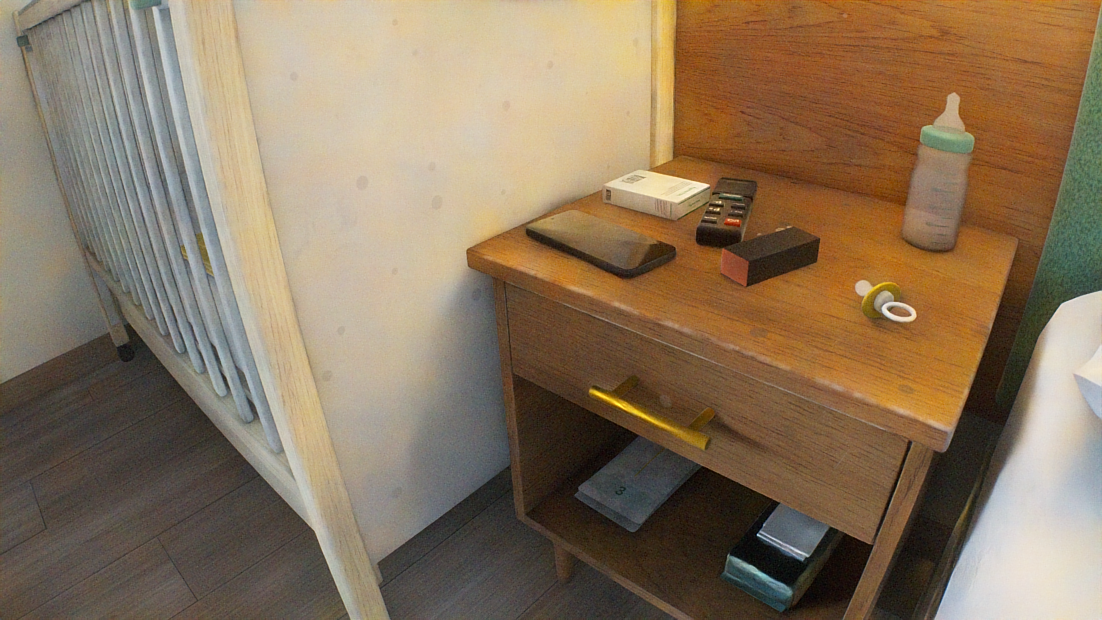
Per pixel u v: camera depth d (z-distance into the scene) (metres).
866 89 0.699
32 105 1.191
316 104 0.505
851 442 0.464
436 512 0.789
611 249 0.610
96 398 1.374
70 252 1.367
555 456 0.854
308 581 0.942
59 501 1.070
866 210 0.709
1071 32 0.519
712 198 0.691
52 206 1.299
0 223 1.211
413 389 0.695
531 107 0.697
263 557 0.981
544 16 0.666
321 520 0.635
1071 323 0.482
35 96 1.144
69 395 1.386
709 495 0.856
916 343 0.465
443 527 1.042
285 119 0.489
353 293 0.597
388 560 0.982
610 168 0.842
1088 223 0.556
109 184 0.871
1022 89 0.577
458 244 0.680
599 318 0.596
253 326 0.521
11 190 1.211
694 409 0.561
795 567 0.686
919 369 0.436
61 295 1.376
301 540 1.016
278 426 0.592
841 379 0.431
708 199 0.732
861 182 0.751
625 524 0.808
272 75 0.467
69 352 1.423
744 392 0.516
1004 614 0.266
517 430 0.770
